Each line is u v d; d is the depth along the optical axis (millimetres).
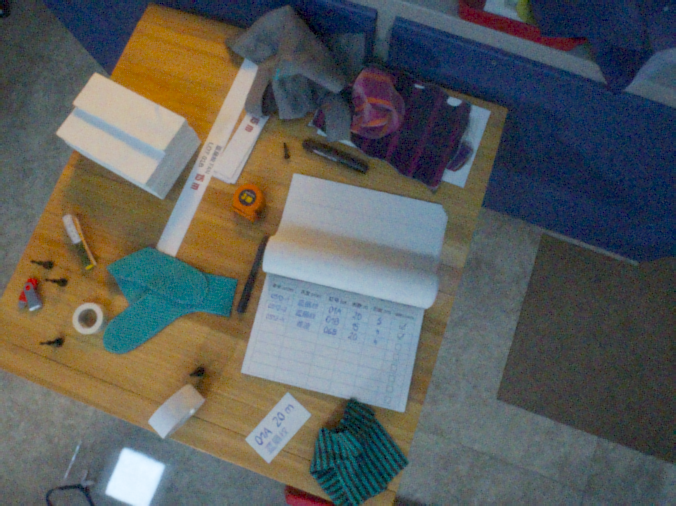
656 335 1310
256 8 792
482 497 1229
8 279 1377
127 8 953
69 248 716
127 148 671
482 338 1321
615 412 1266
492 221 1396
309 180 729
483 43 689
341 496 625
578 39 609
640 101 664
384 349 669
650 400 1272
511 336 1321
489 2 655
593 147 820
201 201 729
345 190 724
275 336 675
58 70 1531
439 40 700
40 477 1253
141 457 1263
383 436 649
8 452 1269
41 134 1480
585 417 1265
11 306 697
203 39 794
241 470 1253
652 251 1162
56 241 719
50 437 1276
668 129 694
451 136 732
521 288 1351
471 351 1314
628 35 624
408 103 751
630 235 1107
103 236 719
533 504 1223
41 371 675
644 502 1219
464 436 1264
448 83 800
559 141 843
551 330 1318
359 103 735
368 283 635
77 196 734
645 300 1333
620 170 858
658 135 717
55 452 1268
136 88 775
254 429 654
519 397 1280
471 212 720
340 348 670
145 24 803
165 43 794
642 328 1315
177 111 764
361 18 718
